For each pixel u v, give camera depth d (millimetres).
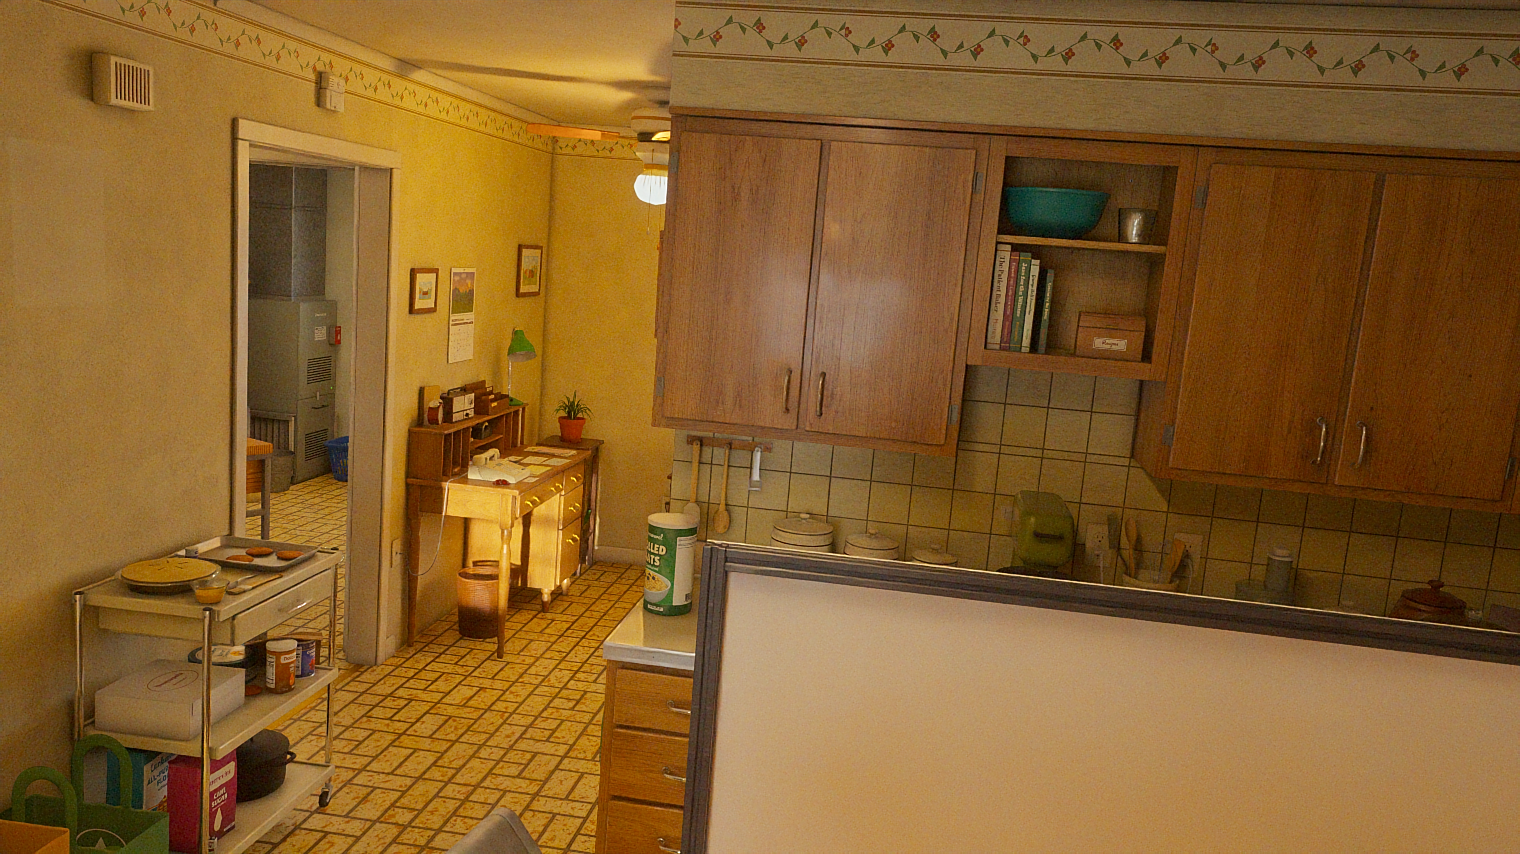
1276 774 1449
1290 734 1440
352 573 4815
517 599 5886
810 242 2784
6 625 2848
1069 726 1479
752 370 2849
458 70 4629
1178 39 2587
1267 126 2585
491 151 5551
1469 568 2954
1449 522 2947
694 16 2742
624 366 6532
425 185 4876
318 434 8239
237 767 3360
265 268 7862
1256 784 1455
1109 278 2991
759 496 3213
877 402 2813
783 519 3119
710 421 2886
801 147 2756
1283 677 1431
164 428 3353
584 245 6470
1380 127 2551
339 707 4429
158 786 3165
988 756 1500
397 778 3899
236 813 3337
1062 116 2647
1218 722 1451
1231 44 2572
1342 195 2590
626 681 2700
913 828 1528
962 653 1486
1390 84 2536
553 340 6575
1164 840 1482
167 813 2913
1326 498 2983
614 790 2743
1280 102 2574
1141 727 1465
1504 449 2612
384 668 4846
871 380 2808
